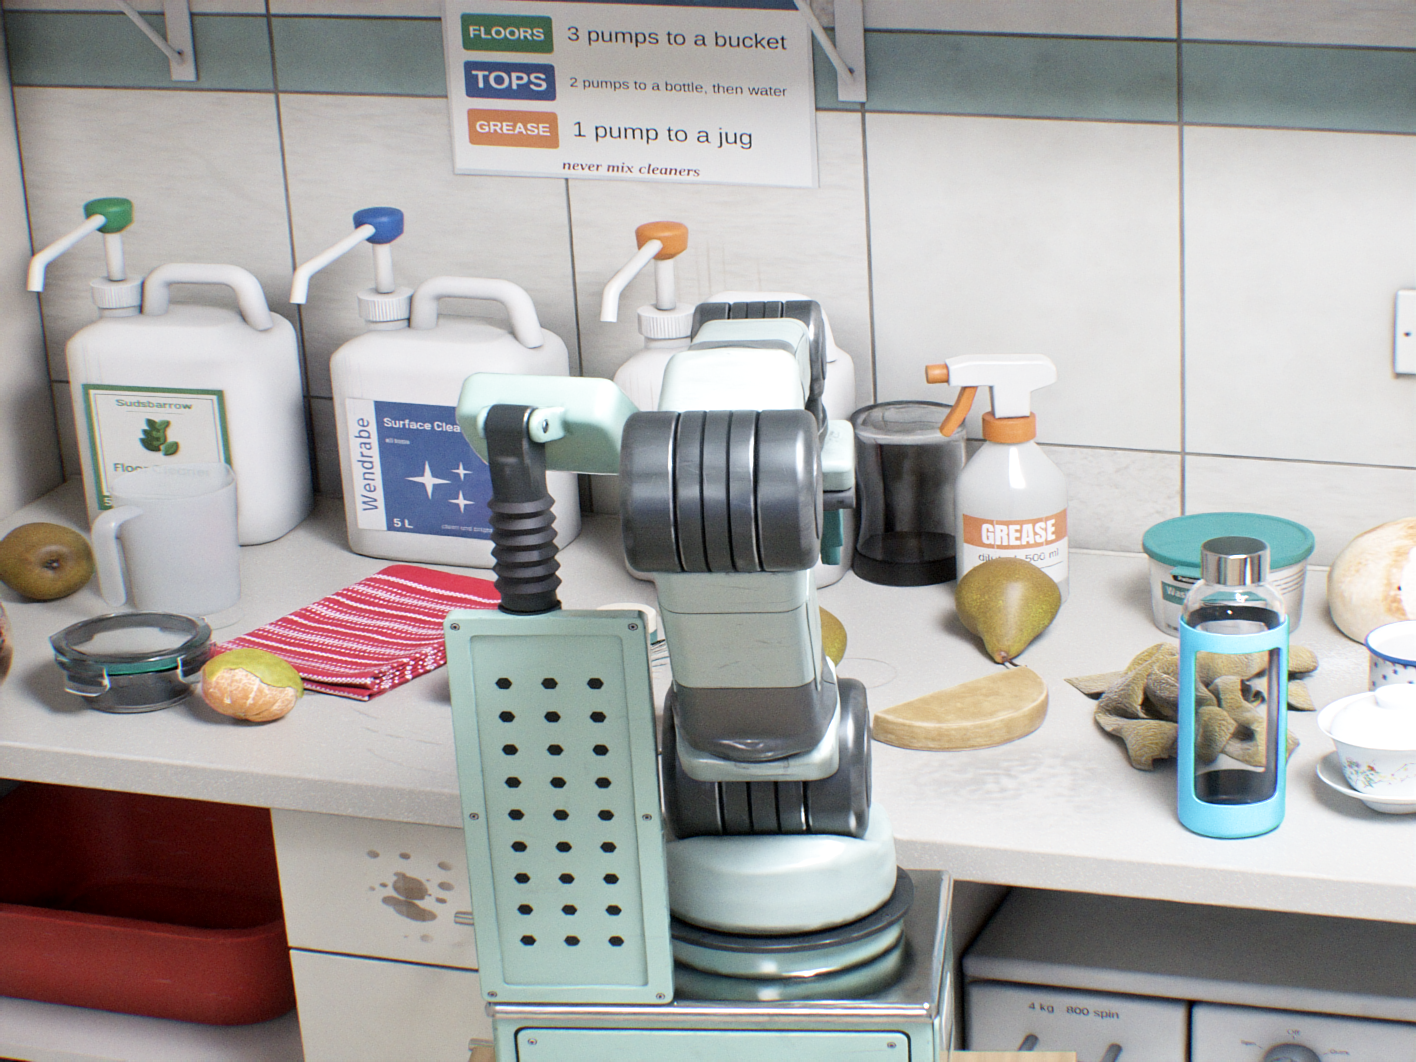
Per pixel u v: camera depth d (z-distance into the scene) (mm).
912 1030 2143
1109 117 2852
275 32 3057
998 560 2816
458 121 3036
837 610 2910
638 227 2908
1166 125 2840
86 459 3119
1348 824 2465
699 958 2183
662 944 2128
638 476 1832
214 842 3173
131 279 3099
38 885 3131
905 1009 2135
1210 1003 2572
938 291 2965
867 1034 2144
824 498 2274
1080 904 2695
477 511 3008
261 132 3103
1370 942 2609
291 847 2686
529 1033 2165
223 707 2695
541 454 2023
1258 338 2892
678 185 2998
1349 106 2785
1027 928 2658
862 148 2933
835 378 2908
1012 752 2613
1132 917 2669
